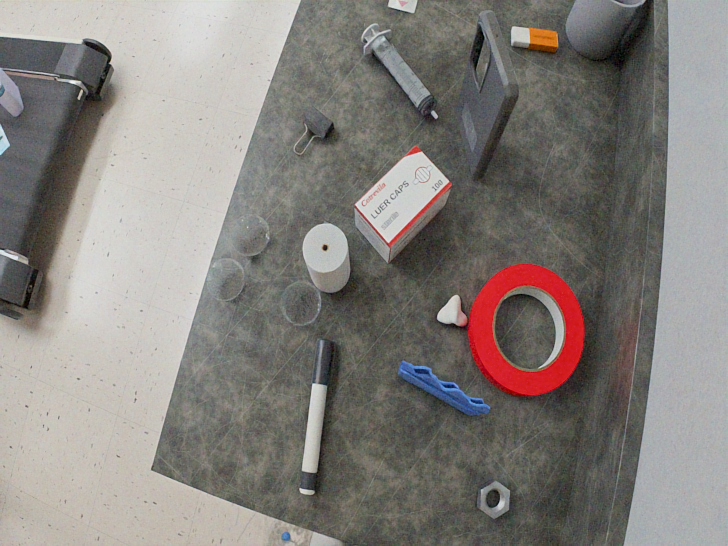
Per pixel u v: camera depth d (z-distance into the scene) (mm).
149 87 1657
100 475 1351
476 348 517
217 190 1560
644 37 556
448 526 497
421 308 552
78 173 1582
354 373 536
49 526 1310
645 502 385
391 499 504
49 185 1428
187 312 1468
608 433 453
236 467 512
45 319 1462
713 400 329
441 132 603
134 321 1461
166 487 1346
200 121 1621
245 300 555
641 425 422
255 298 556
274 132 604
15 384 1412
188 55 1686
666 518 348
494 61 440
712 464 311
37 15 1757
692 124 443
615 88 620
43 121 1440
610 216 575
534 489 504
